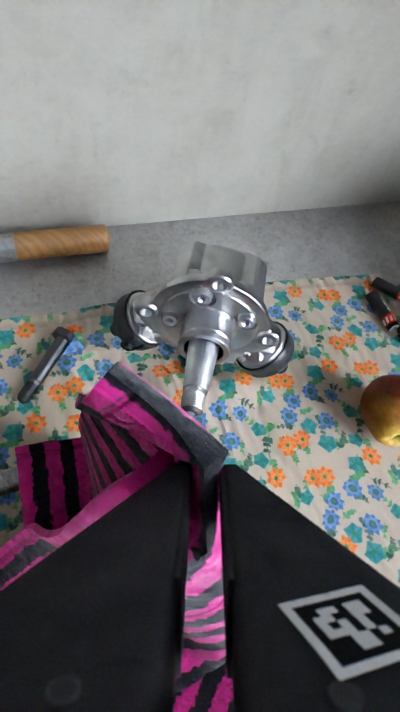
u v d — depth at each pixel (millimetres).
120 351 481
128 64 422
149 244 563
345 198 641
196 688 331
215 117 489
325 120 527
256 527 104
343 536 416
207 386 356
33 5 367
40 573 86
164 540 99
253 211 615
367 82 501
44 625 73
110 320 499
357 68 485
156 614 76
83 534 101
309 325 532
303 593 81
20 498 395
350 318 546
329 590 82
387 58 484
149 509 113
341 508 429
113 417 136
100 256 543
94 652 67
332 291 564
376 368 514
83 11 380
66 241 514
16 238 502
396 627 72
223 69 449
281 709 59
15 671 64
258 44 438
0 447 415
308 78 480
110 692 61
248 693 63
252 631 73
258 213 618
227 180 561
